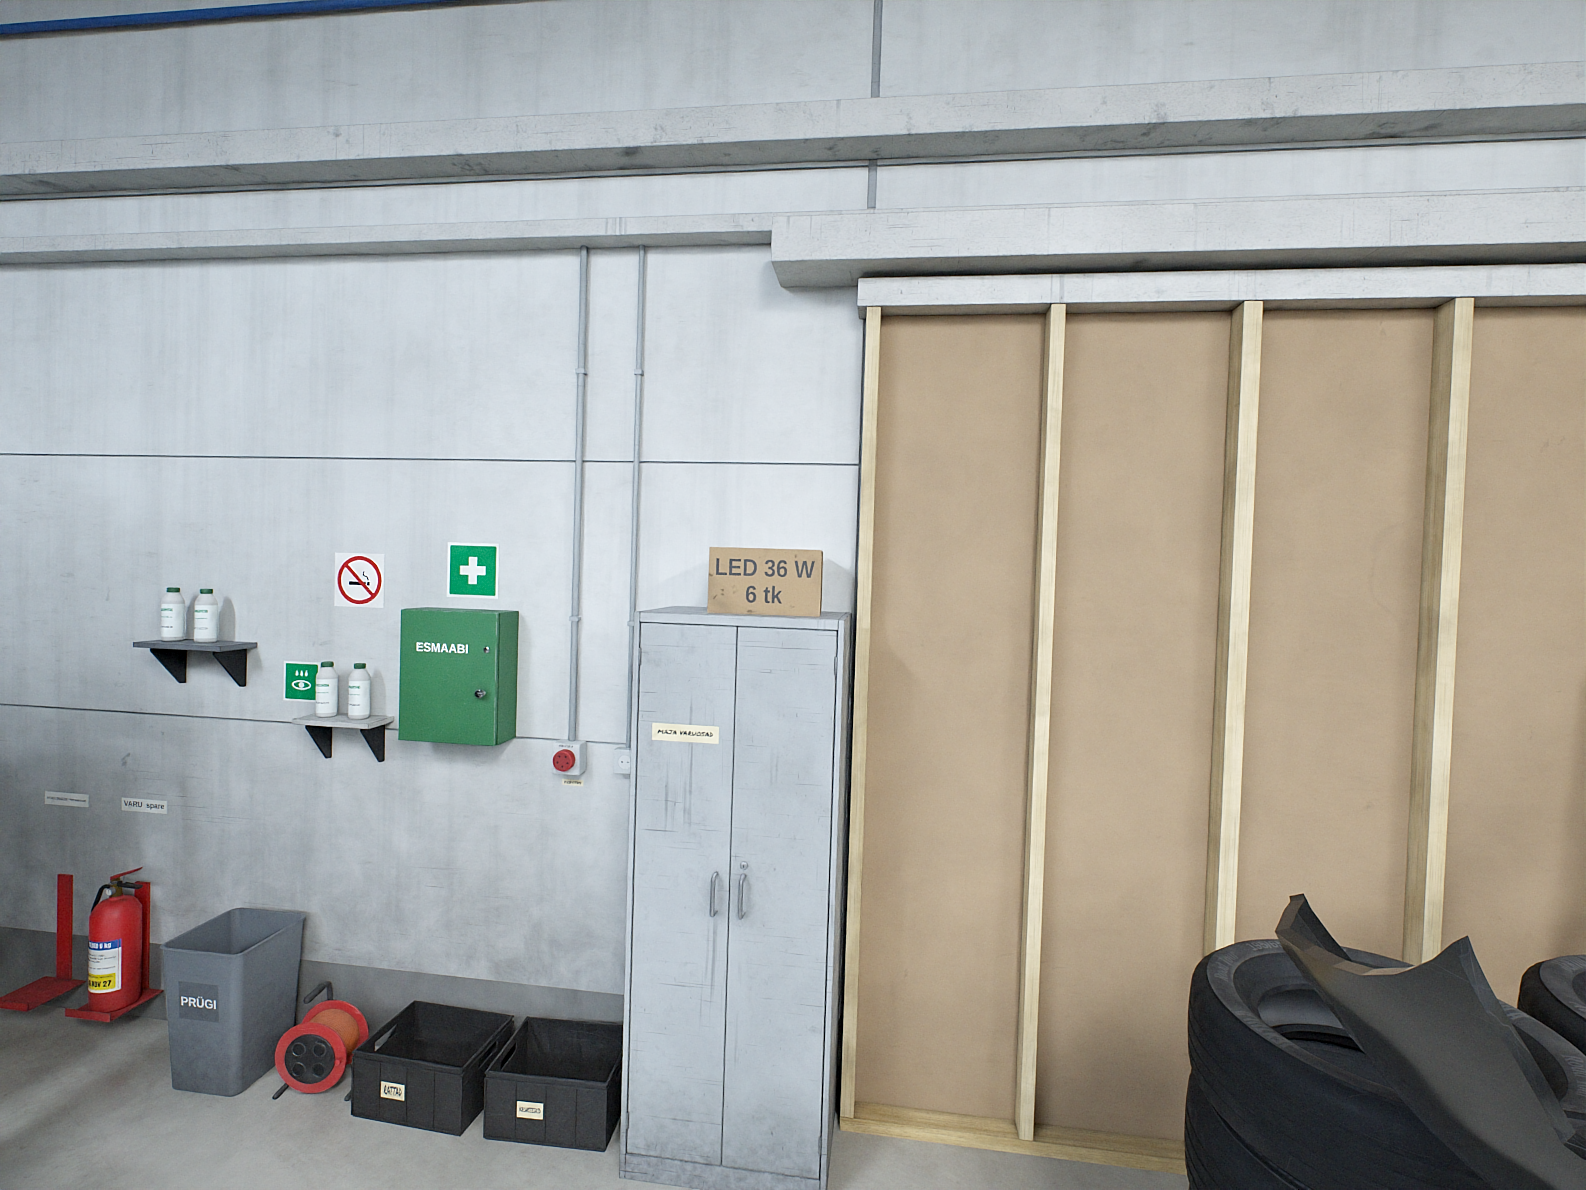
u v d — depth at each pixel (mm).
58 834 2962
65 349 2918
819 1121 2146
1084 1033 2426
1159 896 2388
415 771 2754
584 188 2628
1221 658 2311
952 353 2443
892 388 2470
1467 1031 768
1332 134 2276
